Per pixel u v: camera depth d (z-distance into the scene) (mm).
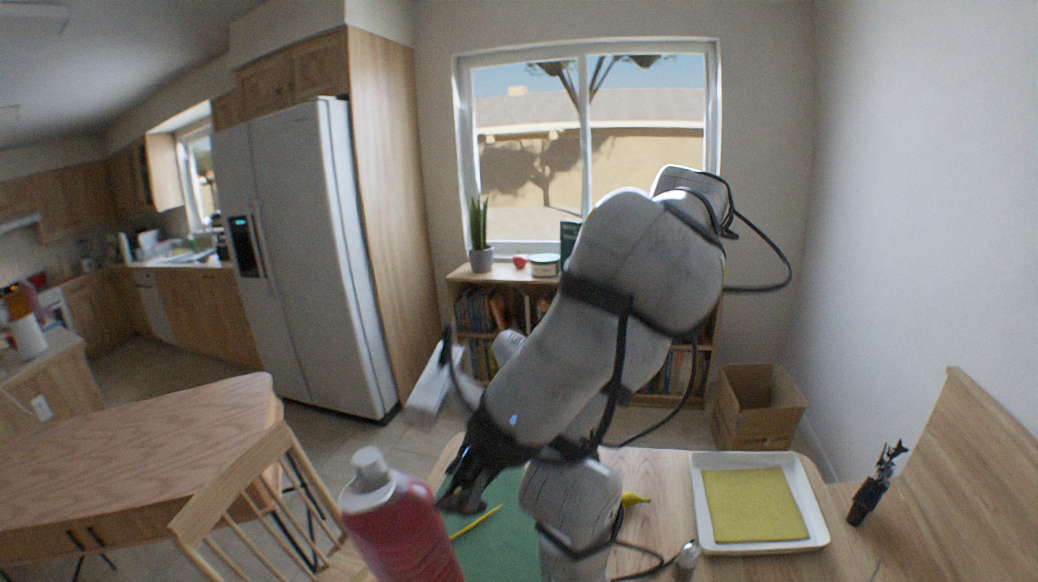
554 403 274
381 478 409
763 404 1825
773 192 1858
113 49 1166
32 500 399
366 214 1759
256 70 1623
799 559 506
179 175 2791
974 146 648
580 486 358
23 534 321
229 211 1697
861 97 1215
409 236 2163
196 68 1983
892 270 1108
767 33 1579
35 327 846
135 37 1182
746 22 1586
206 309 2375
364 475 394
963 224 731
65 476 522
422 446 1875
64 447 615
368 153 1729
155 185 2541
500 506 696
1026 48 378
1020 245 516
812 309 1789
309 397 2022
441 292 2523
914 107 893
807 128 1697
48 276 2163
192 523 479
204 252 2689
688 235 230
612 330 280
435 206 2321
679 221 239
